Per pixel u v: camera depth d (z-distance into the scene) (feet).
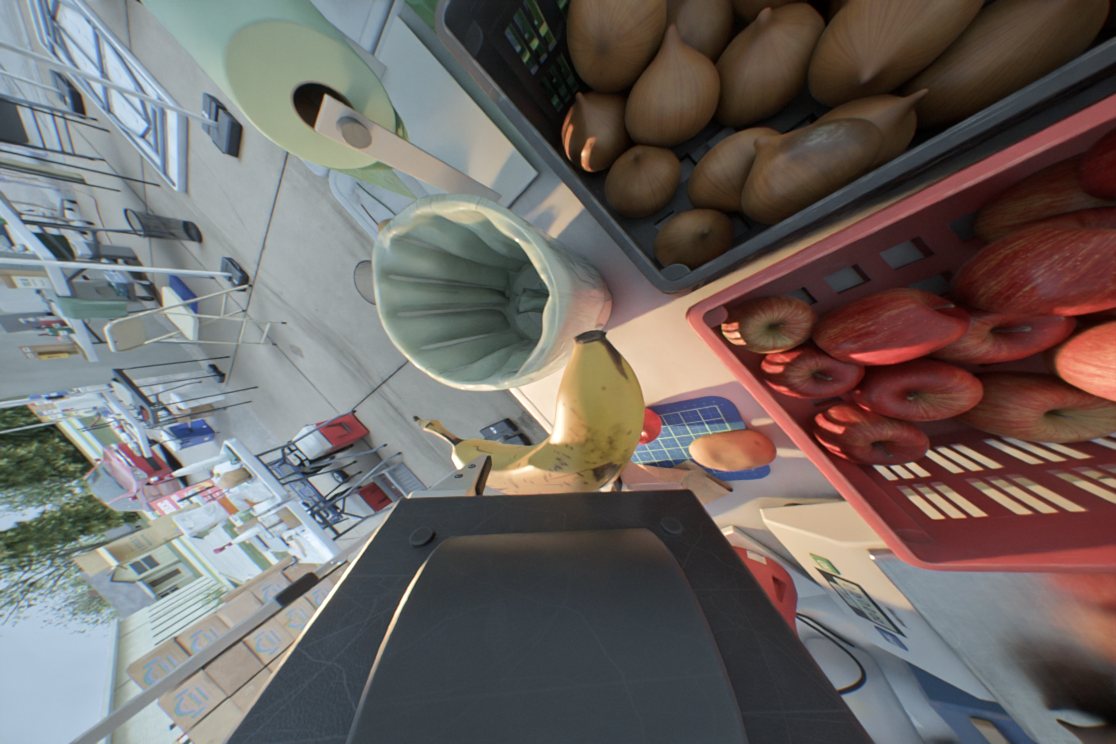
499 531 0.244
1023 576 0.696
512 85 0.728
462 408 5.644
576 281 0.739
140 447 12.539
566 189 1.100
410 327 0.946
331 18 1.220
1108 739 0.699
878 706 1.455
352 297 5.705
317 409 8.616
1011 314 0.609
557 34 0.703
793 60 0.611
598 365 0.280
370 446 8.095
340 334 6.429
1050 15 0.463
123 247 9.601
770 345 0.820
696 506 0.276
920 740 1.430
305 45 0.552
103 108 6.515
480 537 0.201
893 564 0.813
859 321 0.655
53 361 8.594
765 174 0.582
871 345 0.653
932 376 0.691
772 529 1.162
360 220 1.618
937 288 0.799
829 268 0.848
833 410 0.919
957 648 0.832
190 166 6.267
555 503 0.278
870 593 0.989
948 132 0.381
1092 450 0.652
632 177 0.796
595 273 1.063
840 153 0.509
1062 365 0.593
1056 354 0.604
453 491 0.352
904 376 0.721
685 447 1.320
